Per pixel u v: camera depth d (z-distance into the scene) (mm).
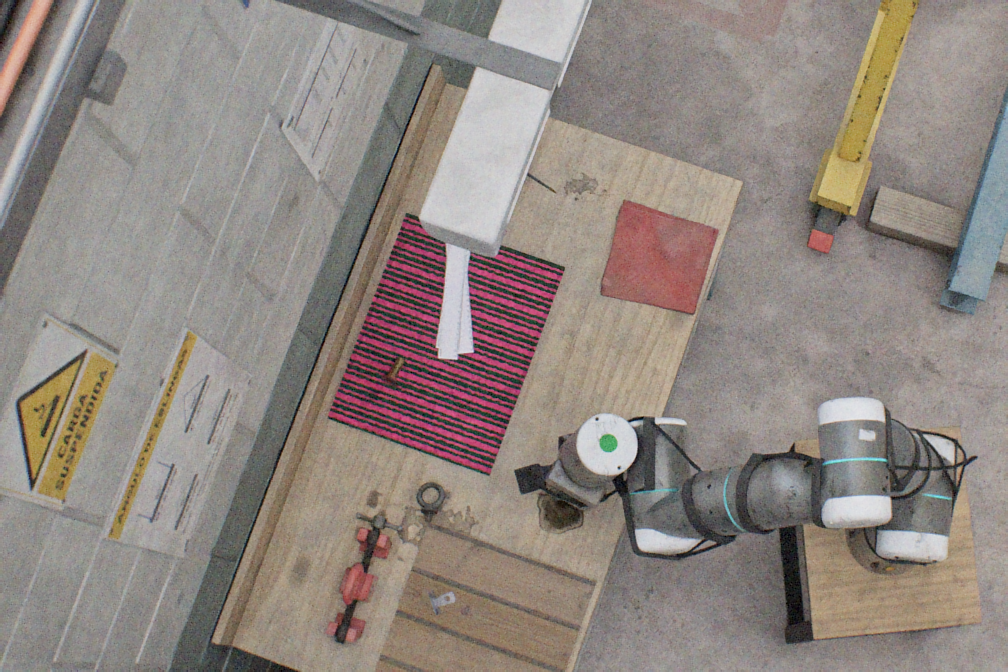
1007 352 4251
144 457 2462
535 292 3378
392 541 3283
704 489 2828
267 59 2442
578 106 4402
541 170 3435
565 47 1858
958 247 4210
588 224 3410
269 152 2590
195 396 2606
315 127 2763
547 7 1868
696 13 4451
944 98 4393
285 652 3240
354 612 3255
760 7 4452
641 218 3401
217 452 2814
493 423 3324
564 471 3025
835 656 4100
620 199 3420
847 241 4317
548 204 3420
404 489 3304
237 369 2776
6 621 2140
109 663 2612
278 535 3288
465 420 3326
